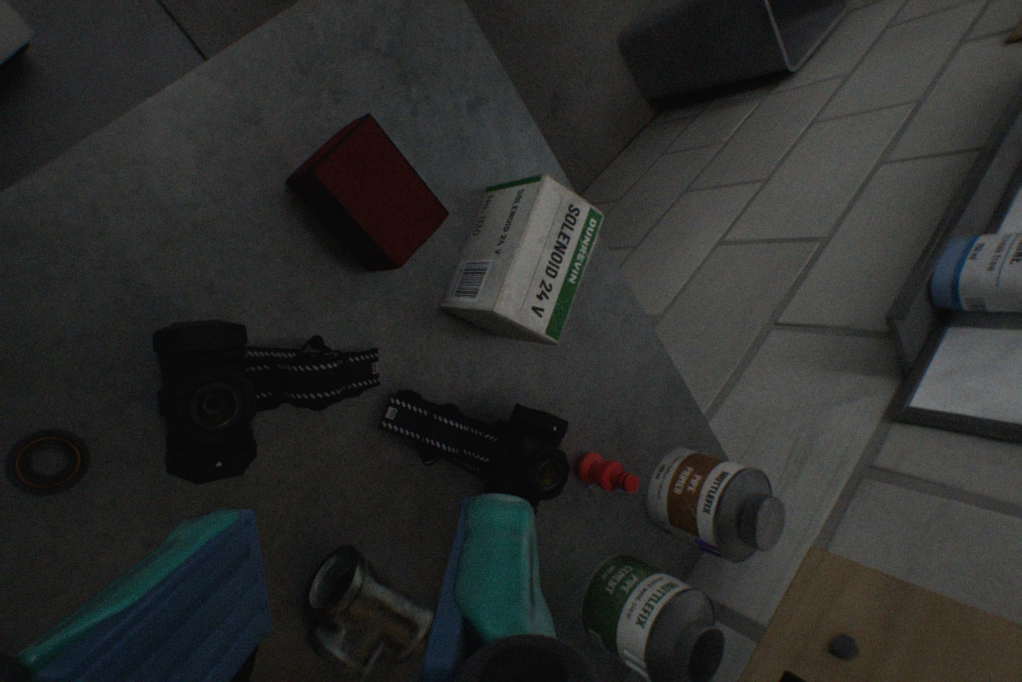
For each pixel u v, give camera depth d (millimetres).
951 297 629
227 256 344
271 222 357
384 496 414
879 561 531
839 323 770
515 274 376
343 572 392
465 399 445
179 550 93
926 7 1332
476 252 413
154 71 1071
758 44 1419
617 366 534
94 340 311
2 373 291
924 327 649
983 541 498
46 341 299
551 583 511
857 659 369
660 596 485
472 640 70
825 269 863
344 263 384
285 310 366
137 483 328
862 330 743
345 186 329
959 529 515
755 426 723
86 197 304
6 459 289
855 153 1049
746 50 1451
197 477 295
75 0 999
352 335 391
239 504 359
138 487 328
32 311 295
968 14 1202
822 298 822
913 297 611
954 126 950
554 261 393
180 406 278
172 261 328
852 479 605
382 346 404
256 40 343
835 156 1078
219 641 95
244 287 351
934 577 498
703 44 1518
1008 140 748
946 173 873
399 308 409
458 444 410
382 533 416
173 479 338
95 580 320
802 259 912
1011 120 733
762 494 512
